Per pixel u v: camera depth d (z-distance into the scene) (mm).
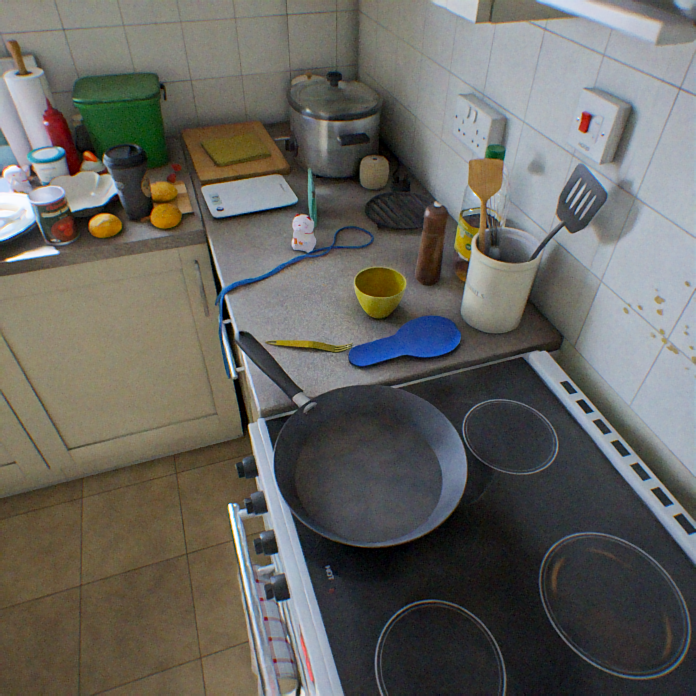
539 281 1069
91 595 1567
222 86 1656
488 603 684
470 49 1123
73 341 1423
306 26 1622
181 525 1729
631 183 803
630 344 875
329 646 649
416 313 1081
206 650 1465
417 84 1378
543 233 1025
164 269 1361
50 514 1751
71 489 1819
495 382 961
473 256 978
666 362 813
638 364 867
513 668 631
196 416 1758
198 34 1546
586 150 840
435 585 699
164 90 1523
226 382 1689
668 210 753
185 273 1388
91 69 1519
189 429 1776
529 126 997
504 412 911
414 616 671
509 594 692
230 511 923
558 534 752
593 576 710
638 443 917
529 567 718
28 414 1522
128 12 1461
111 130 1431
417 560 723
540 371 976
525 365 993
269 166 1502
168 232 1290
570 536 750
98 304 1375
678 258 754
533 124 985
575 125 852
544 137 964
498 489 803
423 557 726
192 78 1615
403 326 1020
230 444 1960
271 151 1573
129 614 1530
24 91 1363
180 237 1294
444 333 1024
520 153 1039
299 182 1482
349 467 822
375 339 1024
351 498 784
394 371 964
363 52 1669
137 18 1476
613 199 843
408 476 812
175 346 1542
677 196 735
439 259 1112
